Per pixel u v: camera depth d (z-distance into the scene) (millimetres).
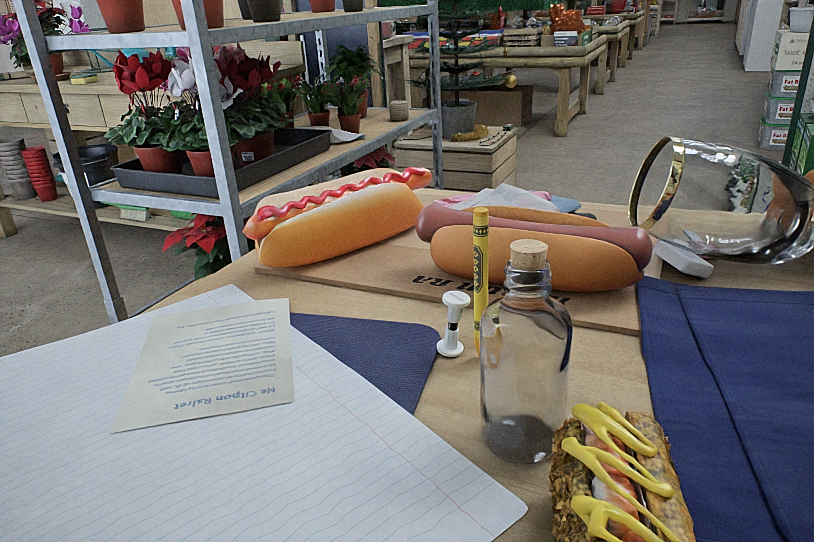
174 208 1546
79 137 3487
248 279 466
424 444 283
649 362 333
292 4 2975
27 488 271
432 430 294
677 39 10844
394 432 291
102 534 243
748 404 292
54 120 1551
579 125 4873
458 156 2824
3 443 302
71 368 362
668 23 14497
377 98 2976
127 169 1612
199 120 1497
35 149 3020
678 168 397
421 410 309
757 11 6726
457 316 342
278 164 1703
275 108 1696
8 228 3186
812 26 2747
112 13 1486
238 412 312
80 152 2983
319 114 2150
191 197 1554
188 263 2730
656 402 302
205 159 1537
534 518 243
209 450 286
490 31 4480
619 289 408
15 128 6220
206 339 381
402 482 262
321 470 271
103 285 1760
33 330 2234
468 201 562
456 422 299
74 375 355
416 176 525
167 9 3199
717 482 251
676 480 210
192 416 309
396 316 400
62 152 1590
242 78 1571
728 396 299
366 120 2363
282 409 311
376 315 402
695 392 306
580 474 213
